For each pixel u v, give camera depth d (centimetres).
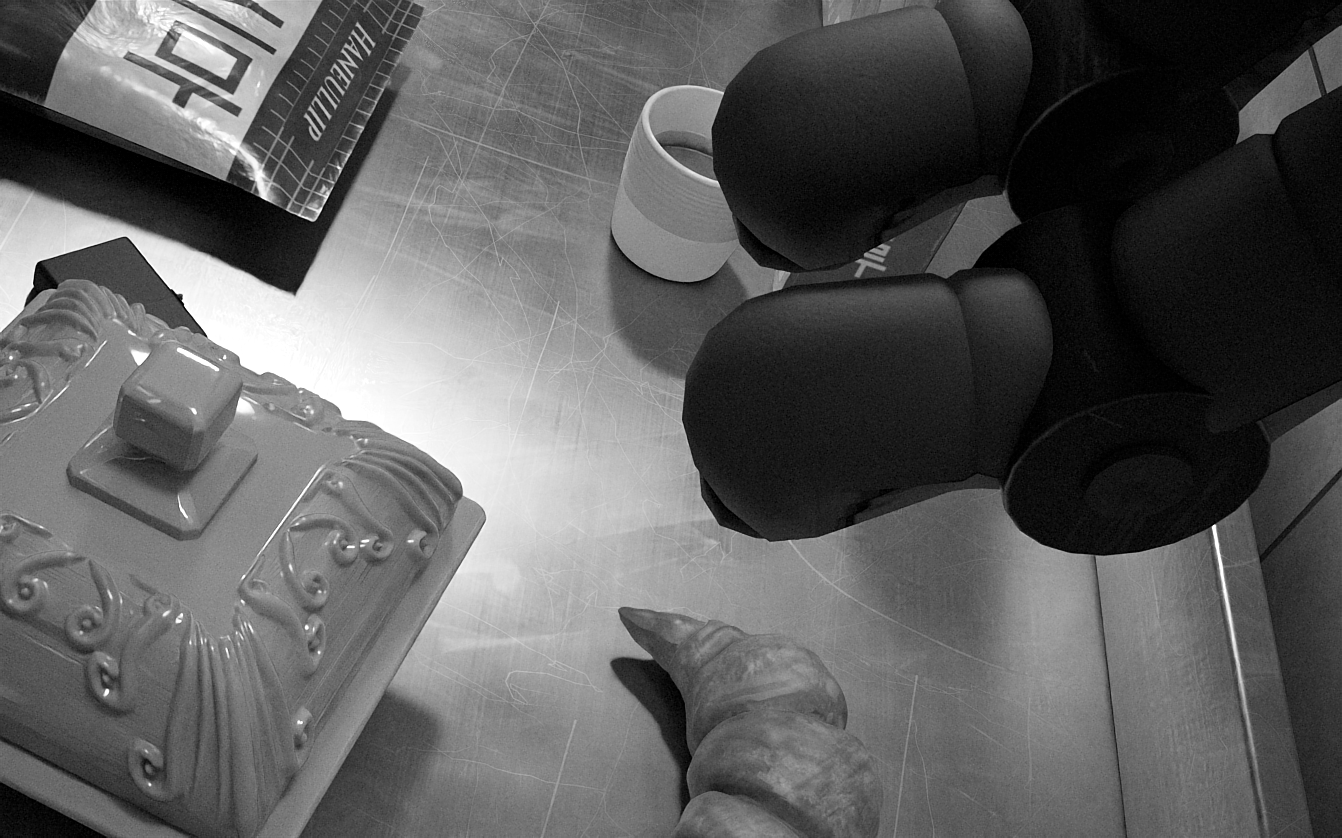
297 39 76.2
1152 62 10.6
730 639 63.2
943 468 10.2
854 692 67.9
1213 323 9.6
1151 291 9.8
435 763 60.0
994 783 67.2
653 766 62.8
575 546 68.1
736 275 81.4
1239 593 66.2
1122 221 10.3
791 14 97.1
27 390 52.6
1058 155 11.0
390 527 55.4
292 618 50.7
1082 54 10.7
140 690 48.7
